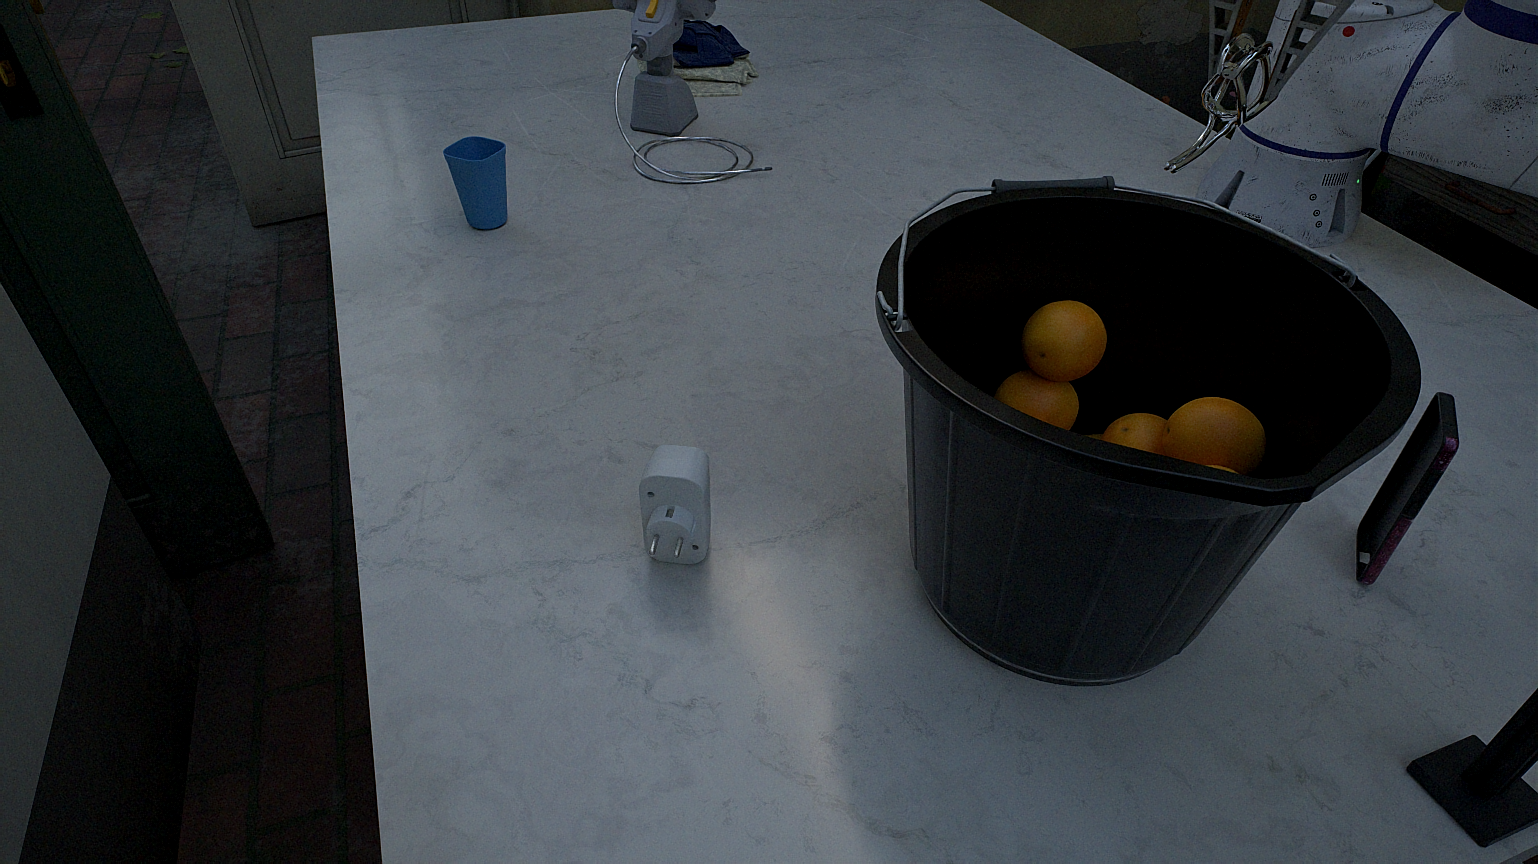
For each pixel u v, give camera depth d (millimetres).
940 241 711
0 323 1262
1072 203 748
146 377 1612
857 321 1084
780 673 718
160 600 1600
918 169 1390
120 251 1486
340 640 1762
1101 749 676
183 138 3401
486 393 969
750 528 833
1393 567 814
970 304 766
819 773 657
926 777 656
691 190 1324
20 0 1262
